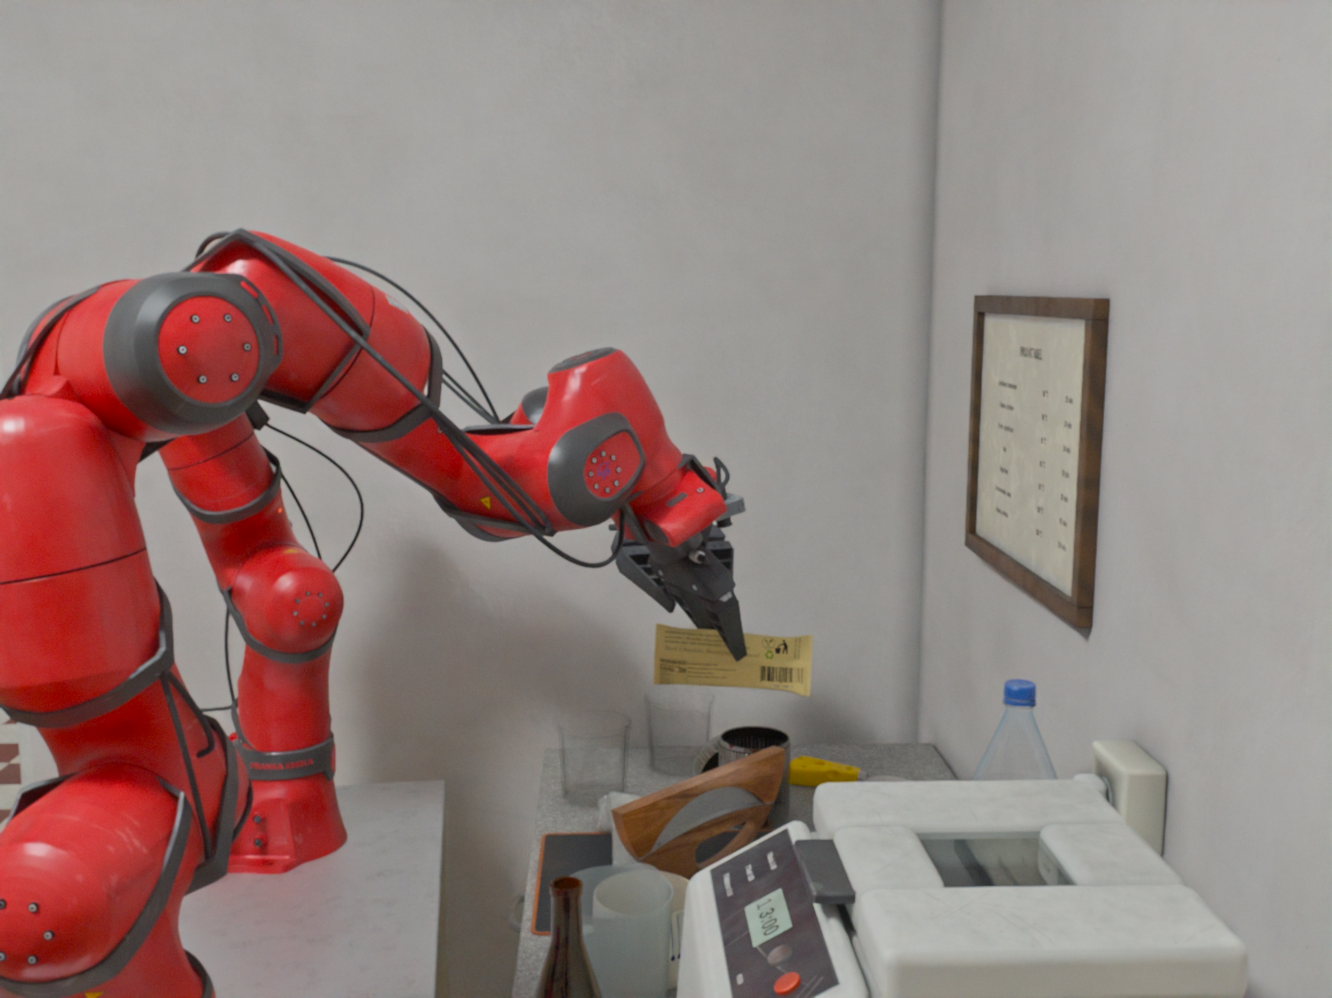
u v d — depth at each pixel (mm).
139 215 2007
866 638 2159
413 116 2002
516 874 2196
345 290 980
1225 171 1090
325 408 1006
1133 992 810
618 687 2154
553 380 1205
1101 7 1361
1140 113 1262
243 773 996
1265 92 1025
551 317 2057
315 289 960
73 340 866
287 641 1563
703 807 1592
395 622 2121
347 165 2009
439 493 1211
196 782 888
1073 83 1442
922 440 2113
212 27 1971
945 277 1986
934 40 2018
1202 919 840
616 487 1167
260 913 1518
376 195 2018
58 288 2019
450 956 2213
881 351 2088
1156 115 1226
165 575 2094
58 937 783
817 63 2016
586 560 2119
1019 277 1631
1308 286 963
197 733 924
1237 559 1072
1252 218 1045
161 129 1990
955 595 1938
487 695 2147
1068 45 1457
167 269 2021
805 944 884
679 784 1571
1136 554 1275
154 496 2074
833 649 2160
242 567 1626
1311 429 959
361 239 2027
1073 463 1423
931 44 2019
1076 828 978
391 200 2020
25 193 1996
